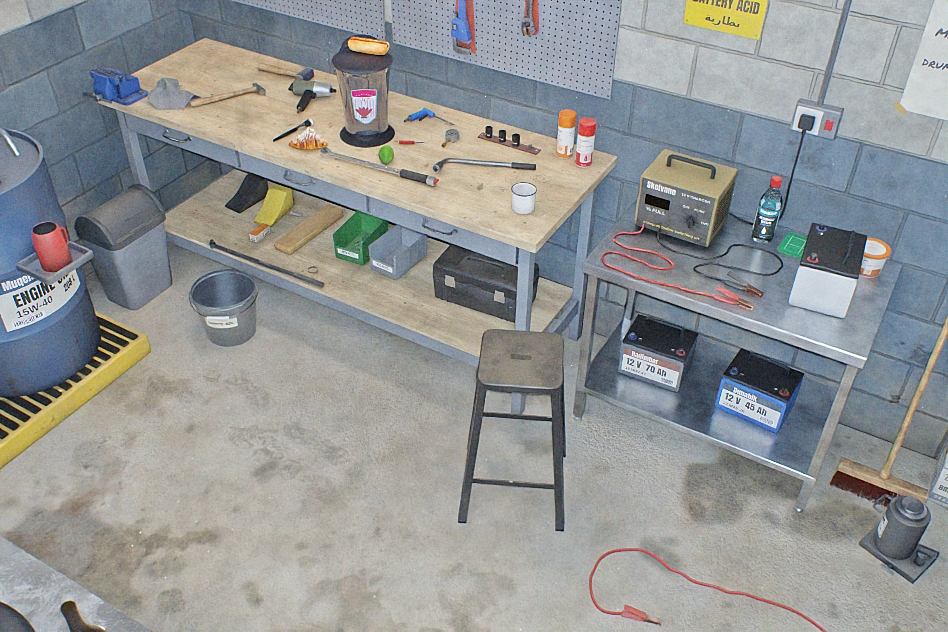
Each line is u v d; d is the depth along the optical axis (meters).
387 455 3.525
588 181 3.366
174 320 4.124
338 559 3.161
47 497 3.352
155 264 4.157
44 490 3.376
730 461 3.521
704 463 3.512
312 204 4.416
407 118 3.684
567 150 3.466
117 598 3.034
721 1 2.979
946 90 2.783
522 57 3.458
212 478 3.429
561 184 3.348
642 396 3.504
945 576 3.136
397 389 3.802
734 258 3.179
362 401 3.746
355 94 3.426
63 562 3.139
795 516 3.324
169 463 3.482
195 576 3.102
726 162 3.294
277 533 3.241
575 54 3.336
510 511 3.327
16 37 3.637
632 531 3.265
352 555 3.174
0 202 3.119
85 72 3.975
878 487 3.372
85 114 4.048
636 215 3.278
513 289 3.647
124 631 2.030
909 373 3.390
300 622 2.974
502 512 3.323
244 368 3.889
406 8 3.605
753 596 3.056
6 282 3.273
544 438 3.602
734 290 3.041
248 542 3.211
